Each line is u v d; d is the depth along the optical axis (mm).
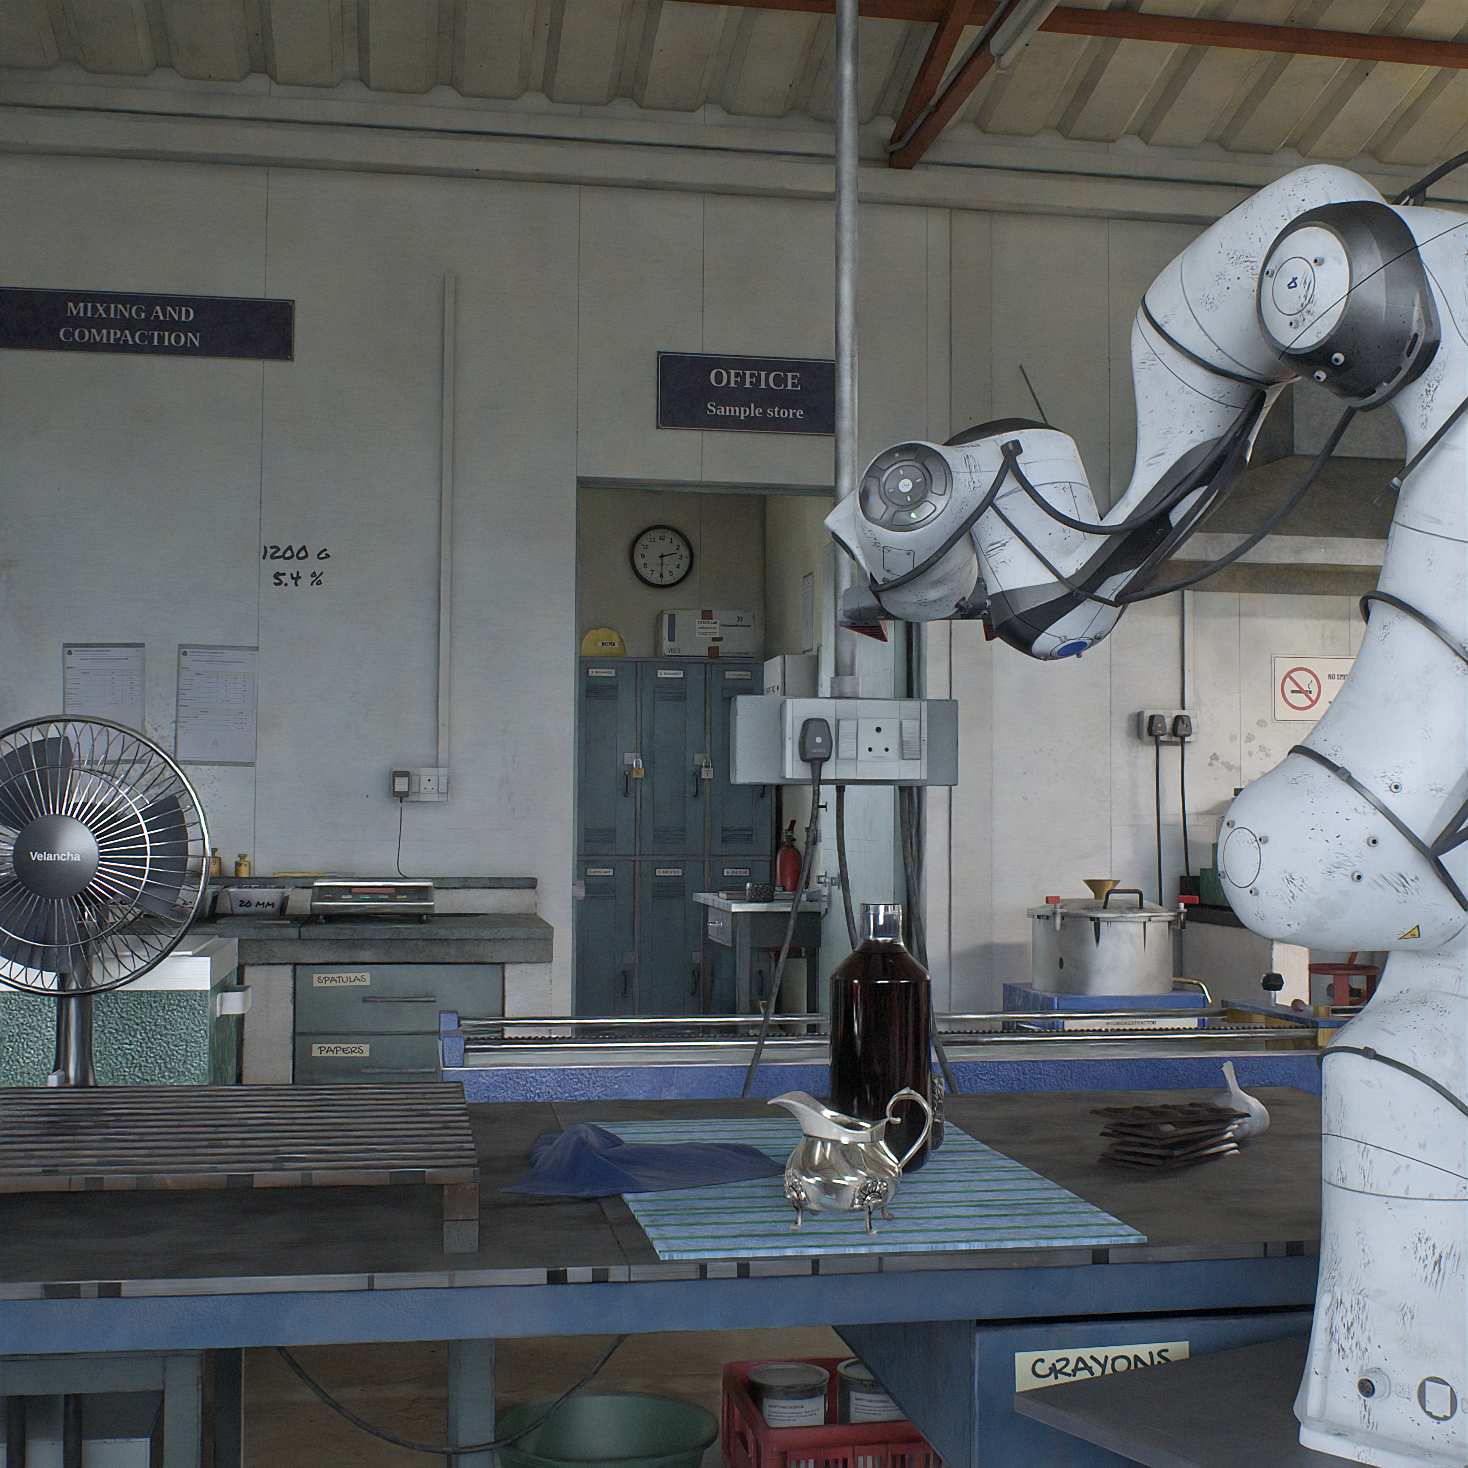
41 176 5042
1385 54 5116
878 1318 1339
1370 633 1092
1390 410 5293
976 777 5406
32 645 4988
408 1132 1479
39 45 4952
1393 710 1062
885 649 5638
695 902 8152
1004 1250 1340
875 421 5408
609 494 8620
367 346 5172
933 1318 1346
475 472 5207
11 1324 1240
